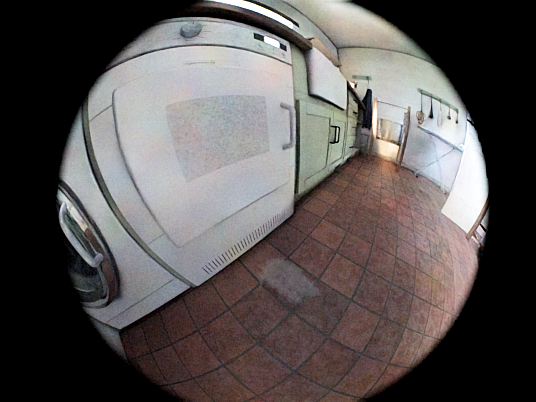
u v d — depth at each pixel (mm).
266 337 248
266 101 256
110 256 117
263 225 534
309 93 408
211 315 299
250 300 358
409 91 627
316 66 308
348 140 1027
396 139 1079
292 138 330
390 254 410
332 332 233
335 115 628
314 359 166
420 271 267
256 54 179
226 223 382
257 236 535
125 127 78
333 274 410
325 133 626
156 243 222
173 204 206
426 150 958
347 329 226
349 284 361
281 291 383
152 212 175
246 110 235
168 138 151
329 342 206
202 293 366
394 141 1123
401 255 381
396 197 771
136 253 185
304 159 556
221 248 405
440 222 414
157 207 180
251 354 195
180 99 130
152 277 232
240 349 208
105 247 100
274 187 426
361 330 205
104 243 103
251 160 312
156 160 150
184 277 318
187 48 74
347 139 989
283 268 460
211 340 219
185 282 342
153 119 113
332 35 592
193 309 304
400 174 1214
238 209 348
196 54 99
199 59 113
